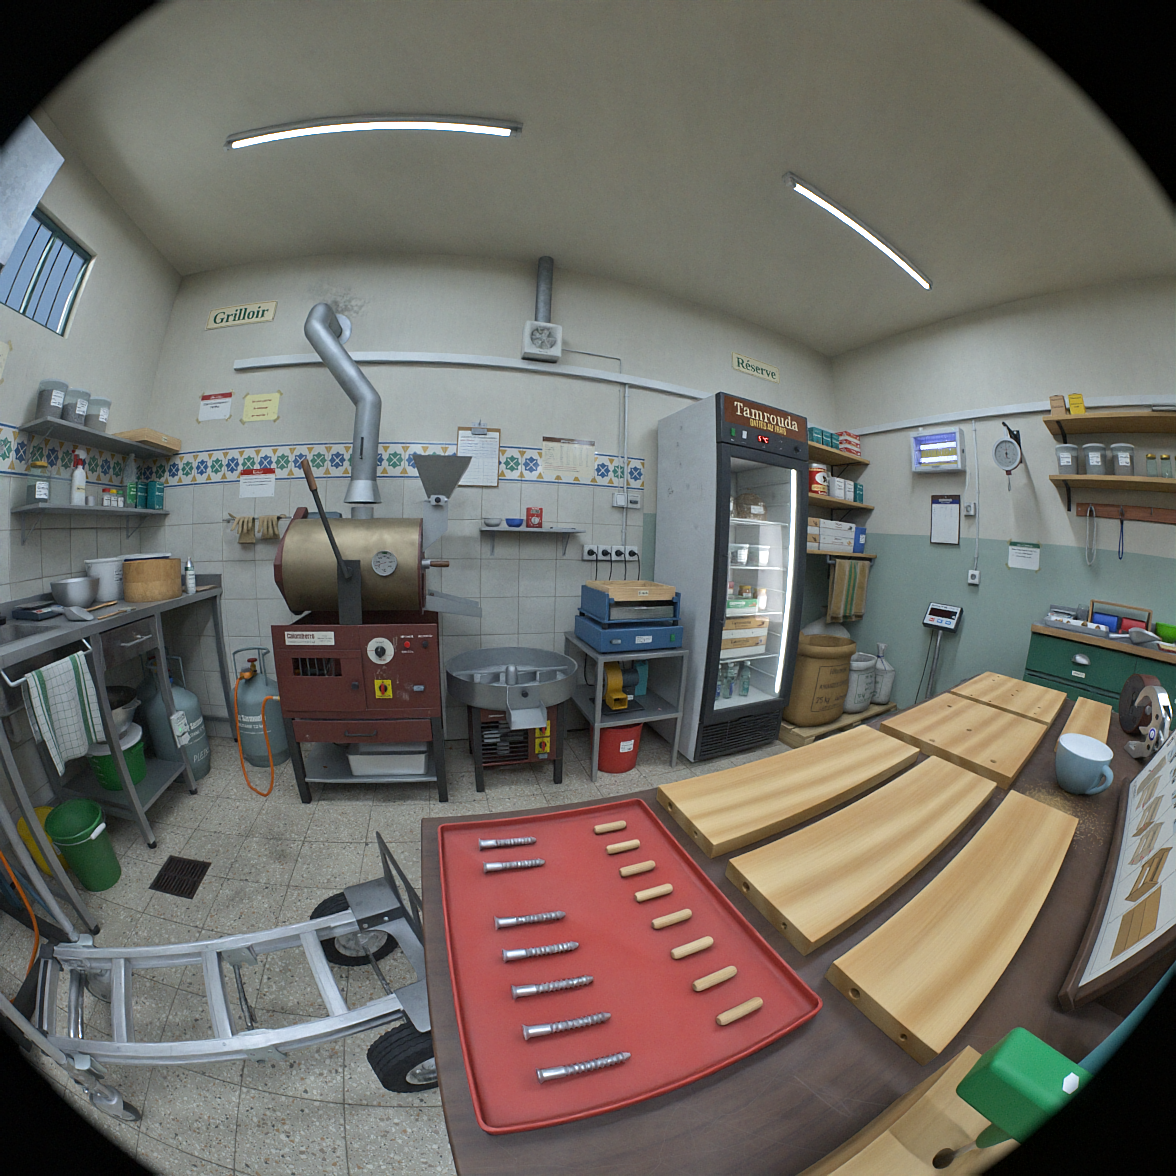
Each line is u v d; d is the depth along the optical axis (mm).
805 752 447
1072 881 117
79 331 726
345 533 1484
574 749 2171
